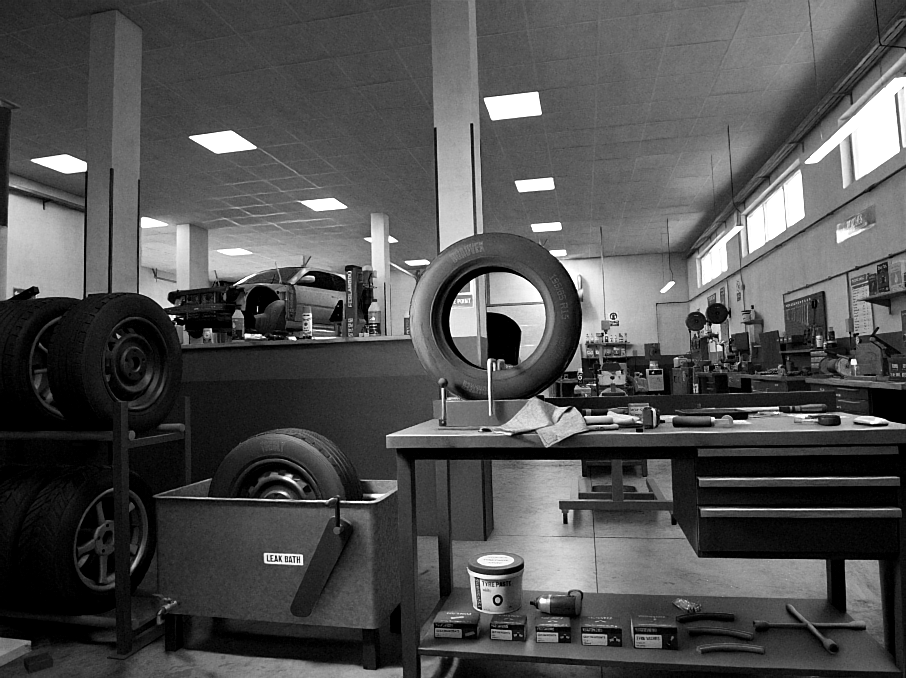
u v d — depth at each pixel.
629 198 10.552
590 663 1.861
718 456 1.811
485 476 3.869
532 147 7.969
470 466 3.845
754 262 9.613
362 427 4.092
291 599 2.227
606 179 9.432
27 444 2.960
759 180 9.124
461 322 3.903
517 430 1.895
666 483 5.432
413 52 5.470
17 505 2.422
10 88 5.777
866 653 1.801
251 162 8.177
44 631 2.541
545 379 2.110
